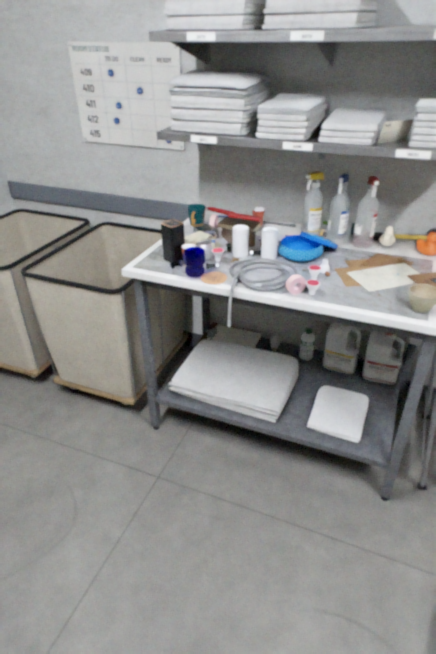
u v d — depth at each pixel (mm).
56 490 2094
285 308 1725
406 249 2007
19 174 2835
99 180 2635
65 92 2440
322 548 1849
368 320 1578
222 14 1643
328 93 1974
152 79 2217
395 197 2080
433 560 1808
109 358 2275
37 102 2534
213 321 2839
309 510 1991
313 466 2184
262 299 1698
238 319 2758
